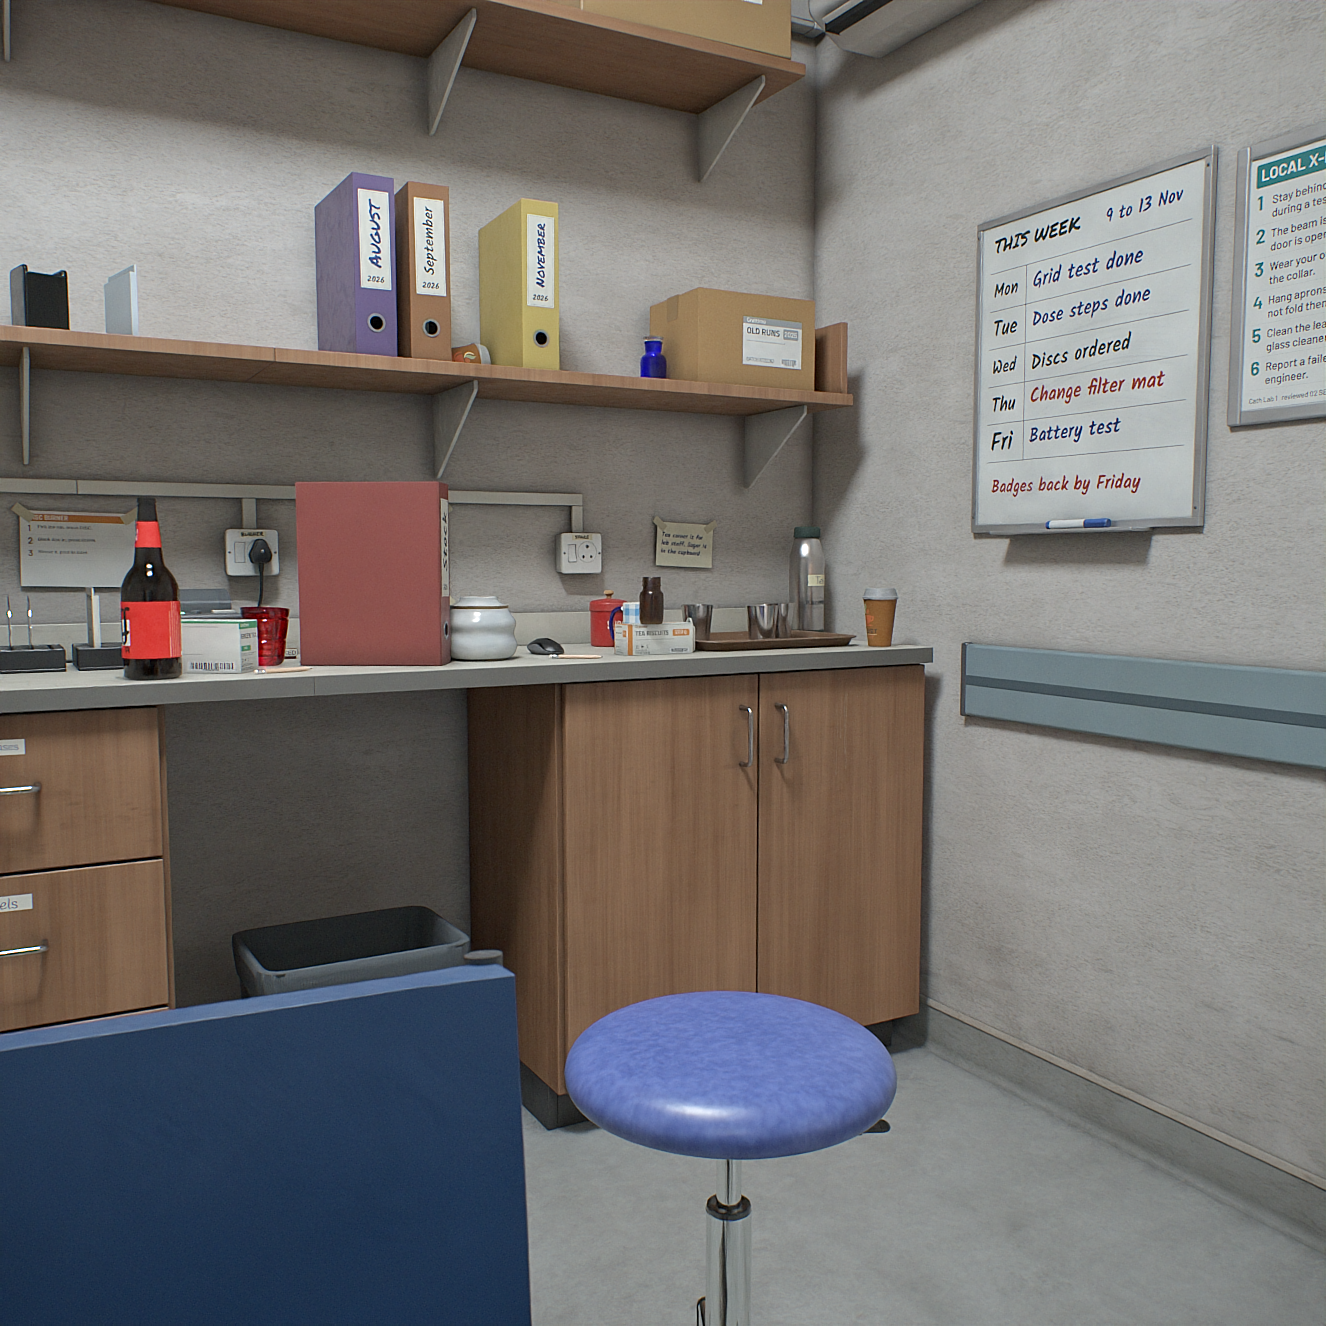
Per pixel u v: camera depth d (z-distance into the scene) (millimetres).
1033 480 2365
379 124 2428
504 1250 642
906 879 2615
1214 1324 1727
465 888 2642
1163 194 2082
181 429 2292
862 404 2823
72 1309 556
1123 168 2163
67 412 2197
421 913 2388
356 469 2458
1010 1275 1846
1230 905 2041
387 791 2541
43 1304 551
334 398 2426
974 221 2486
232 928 2408
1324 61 1837
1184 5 2041
